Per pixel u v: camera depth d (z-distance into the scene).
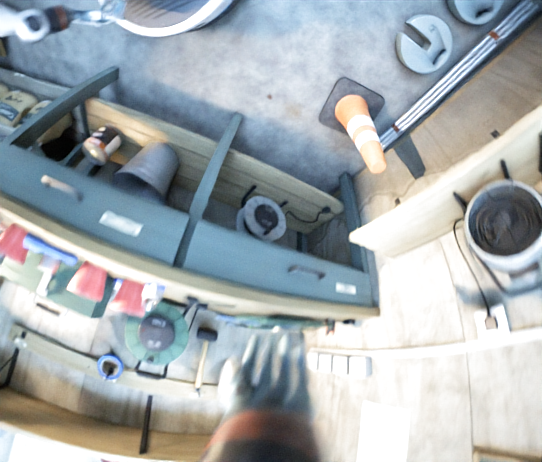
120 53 0.604
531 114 0.171
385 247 0.653
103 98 0.796
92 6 0.384
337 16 0.493
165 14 0.359
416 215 0.477
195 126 0.990
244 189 1.065
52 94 0.606
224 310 0.743
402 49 0.504
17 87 0.503
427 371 0.408
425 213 0.464
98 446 0.263
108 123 0.712
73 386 0.416
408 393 0.418
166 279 0.396
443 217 0.467
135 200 0.446
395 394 0.453
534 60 0.231
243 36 0.598
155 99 0.840
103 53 0.584
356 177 1.150
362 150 0.617
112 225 0.387
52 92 0.596
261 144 1.073
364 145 0.606
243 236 0.563
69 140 0.940
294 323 0.560
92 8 0.391
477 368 0.282
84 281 0.374
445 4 0.328
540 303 0.204
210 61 0.690
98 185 0.404
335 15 0.491
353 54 0.609
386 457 0.324
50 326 0.479
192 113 0.920
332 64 0.663
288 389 0.138
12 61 0.431
